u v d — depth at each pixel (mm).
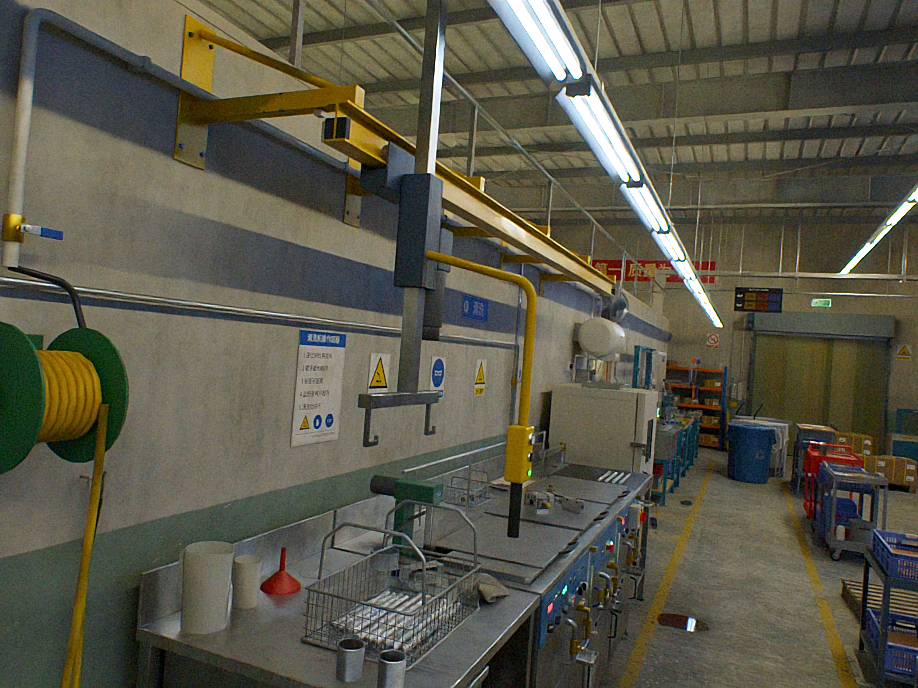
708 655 3925
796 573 5702
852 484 6603
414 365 1817
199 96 1828
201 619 1797
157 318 1807
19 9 1425
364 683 1524
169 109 1800
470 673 1635
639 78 7736
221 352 2034
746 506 8415
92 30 1581
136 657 1815
